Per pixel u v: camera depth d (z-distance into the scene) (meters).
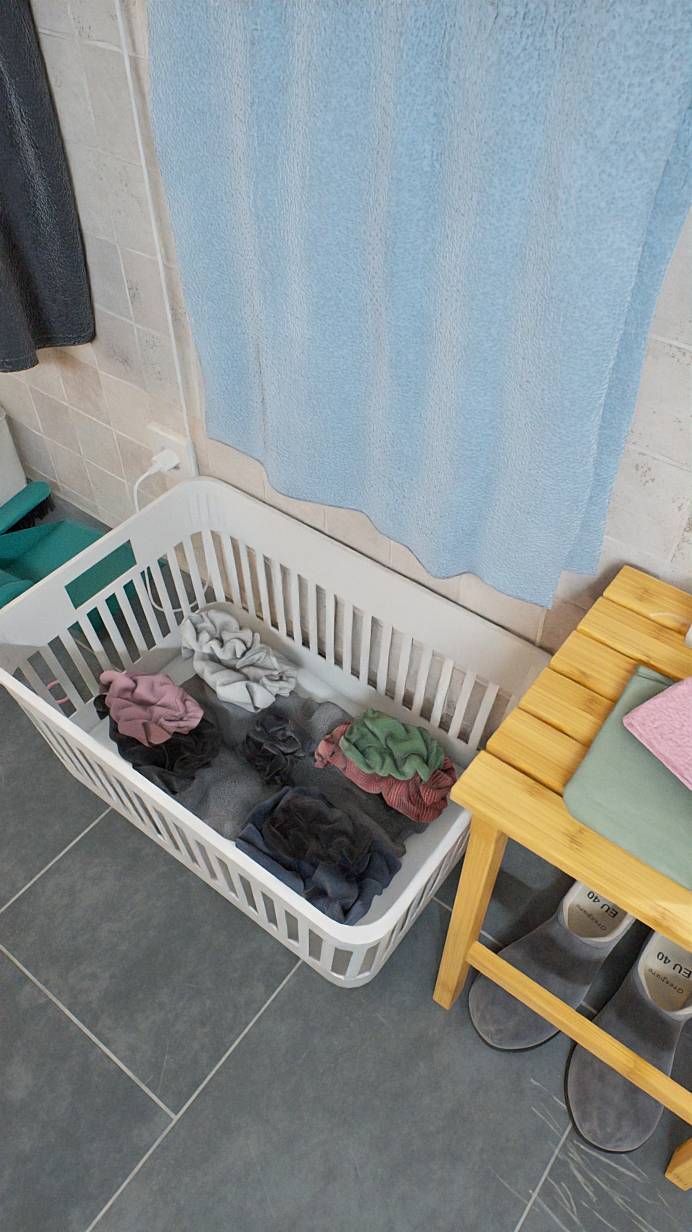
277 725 1.105
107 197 0.976
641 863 0.582
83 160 0.963
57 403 1.353
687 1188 0.826
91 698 1.245
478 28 0.520
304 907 0.755
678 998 0.945
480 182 0.573
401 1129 0.873
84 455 1.404
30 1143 0.864
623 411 0.652
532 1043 0.907
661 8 0.451
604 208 0.532
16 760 1.173
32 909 1.030
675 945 0.987
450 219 0.619
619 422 0.659
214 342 0.865
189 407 1.129
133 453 1.298
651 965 0.970
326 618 1.167
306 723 1.158
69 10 0.842
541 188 0.559
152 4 0.656
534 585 0.797
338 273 0.702
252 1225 0.818
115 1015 0.948
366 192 0.650
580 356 0.604
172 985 0.970
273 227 0.712
